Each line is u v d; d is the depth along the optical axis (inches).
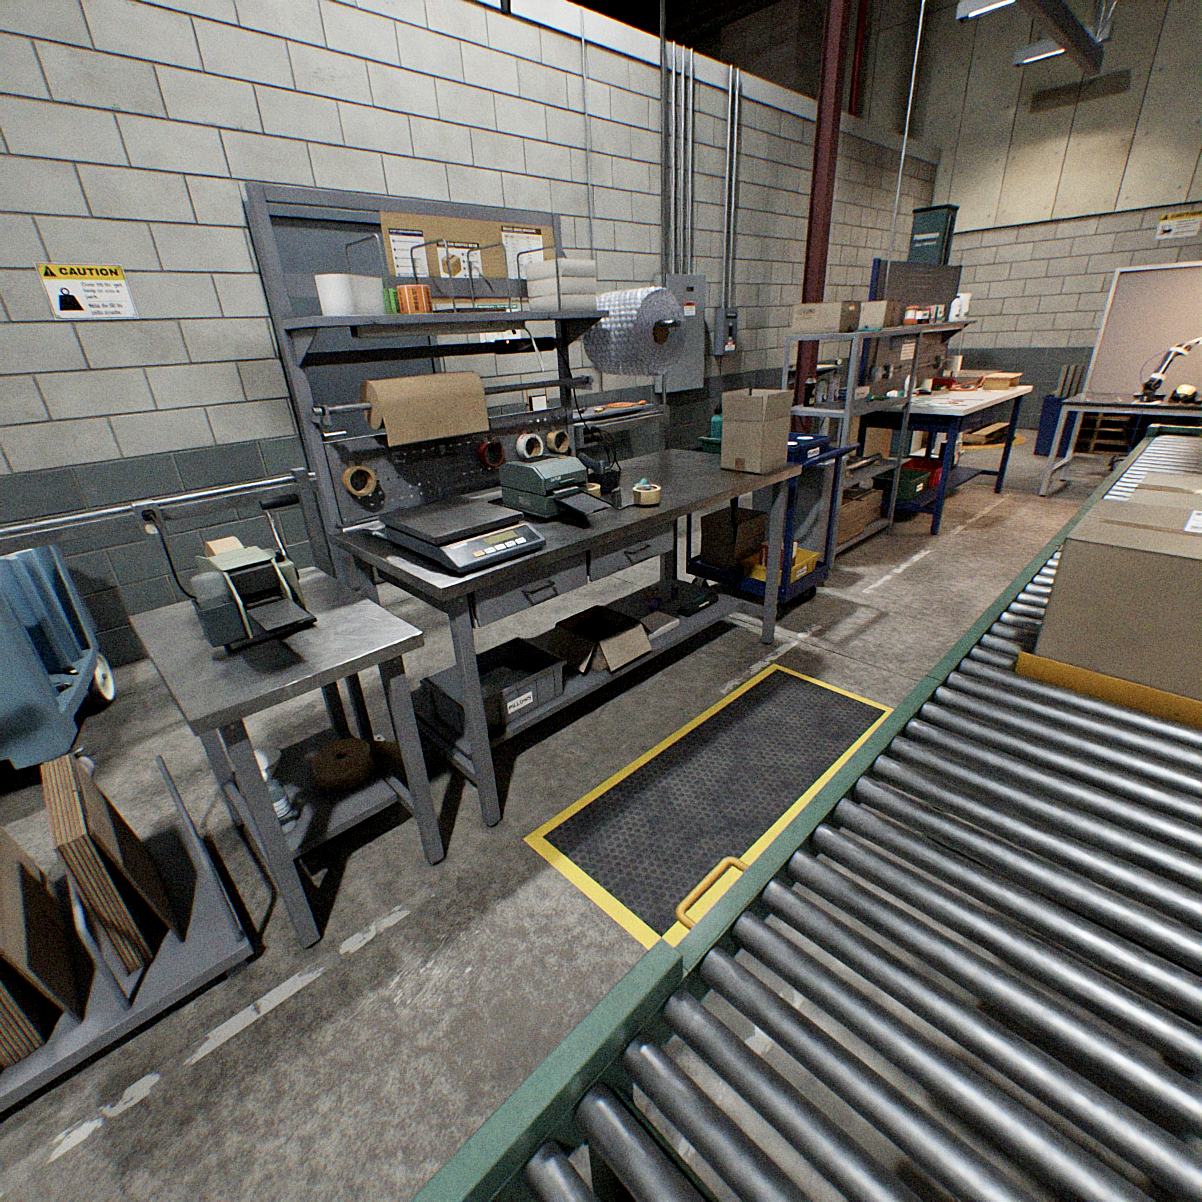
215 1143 48.88
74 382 107.85
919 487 183.59
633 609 119.47
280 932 66.17
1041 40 269.69
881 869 36.85
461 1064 53.36
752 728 94.97
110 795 87.94
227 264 118.51
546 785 85.71
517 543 69.14
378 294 72.07
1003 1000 29.99
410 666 118.58
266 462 132.71
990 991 30.38
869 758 45.68
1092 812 40.76
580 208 170.62
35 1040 52.46
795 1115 26.04
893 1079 50.83
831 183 220.53
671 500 88.48
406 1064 53.56
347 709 105.72
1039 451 262.48
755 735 93.33
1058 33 95.77
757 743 91.54
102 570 117.85
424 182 139.77
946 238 237.11
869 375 175.00
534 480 80.68
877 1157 46.17
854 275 283.64
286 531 139.42
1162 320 191.58
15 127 95.22
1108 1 252.08
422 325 72.50
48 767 61.67
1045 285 296.48
